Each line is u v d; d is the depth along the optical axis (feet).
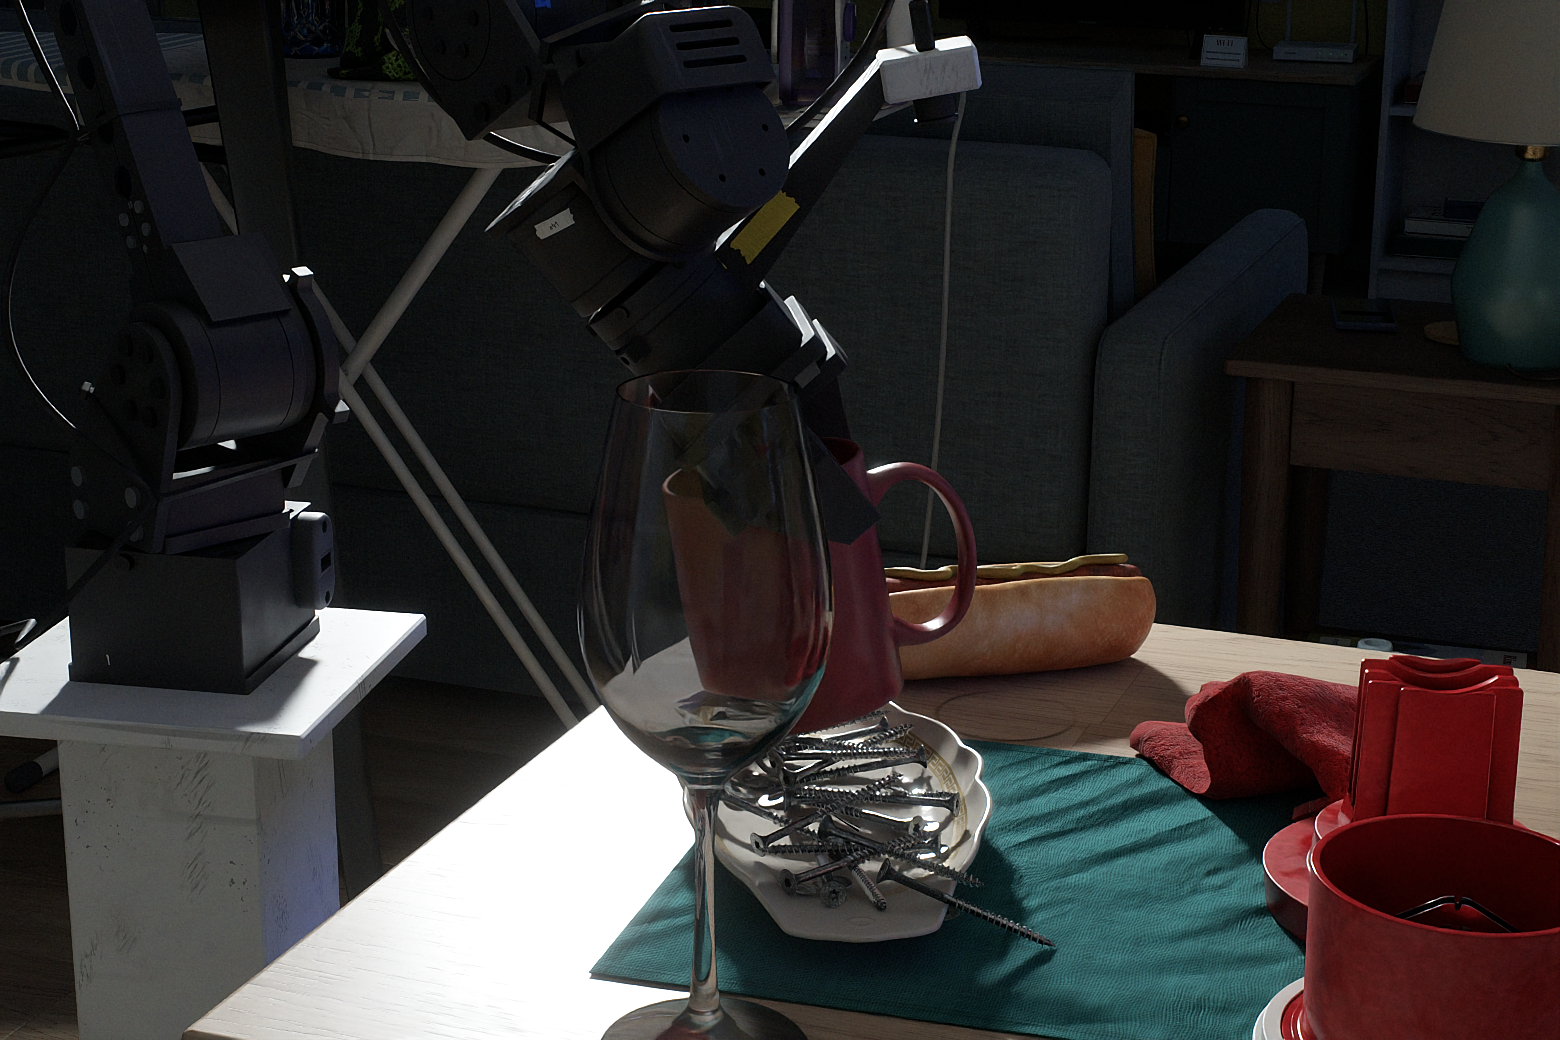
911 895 3.328
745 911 3.374
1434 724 3.253
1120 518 10.717
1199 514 11.247
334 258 11.693
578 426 11.474
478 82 3.380
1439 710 3.247
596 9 3.429
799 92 9.694
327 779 4.535
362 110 9.866
